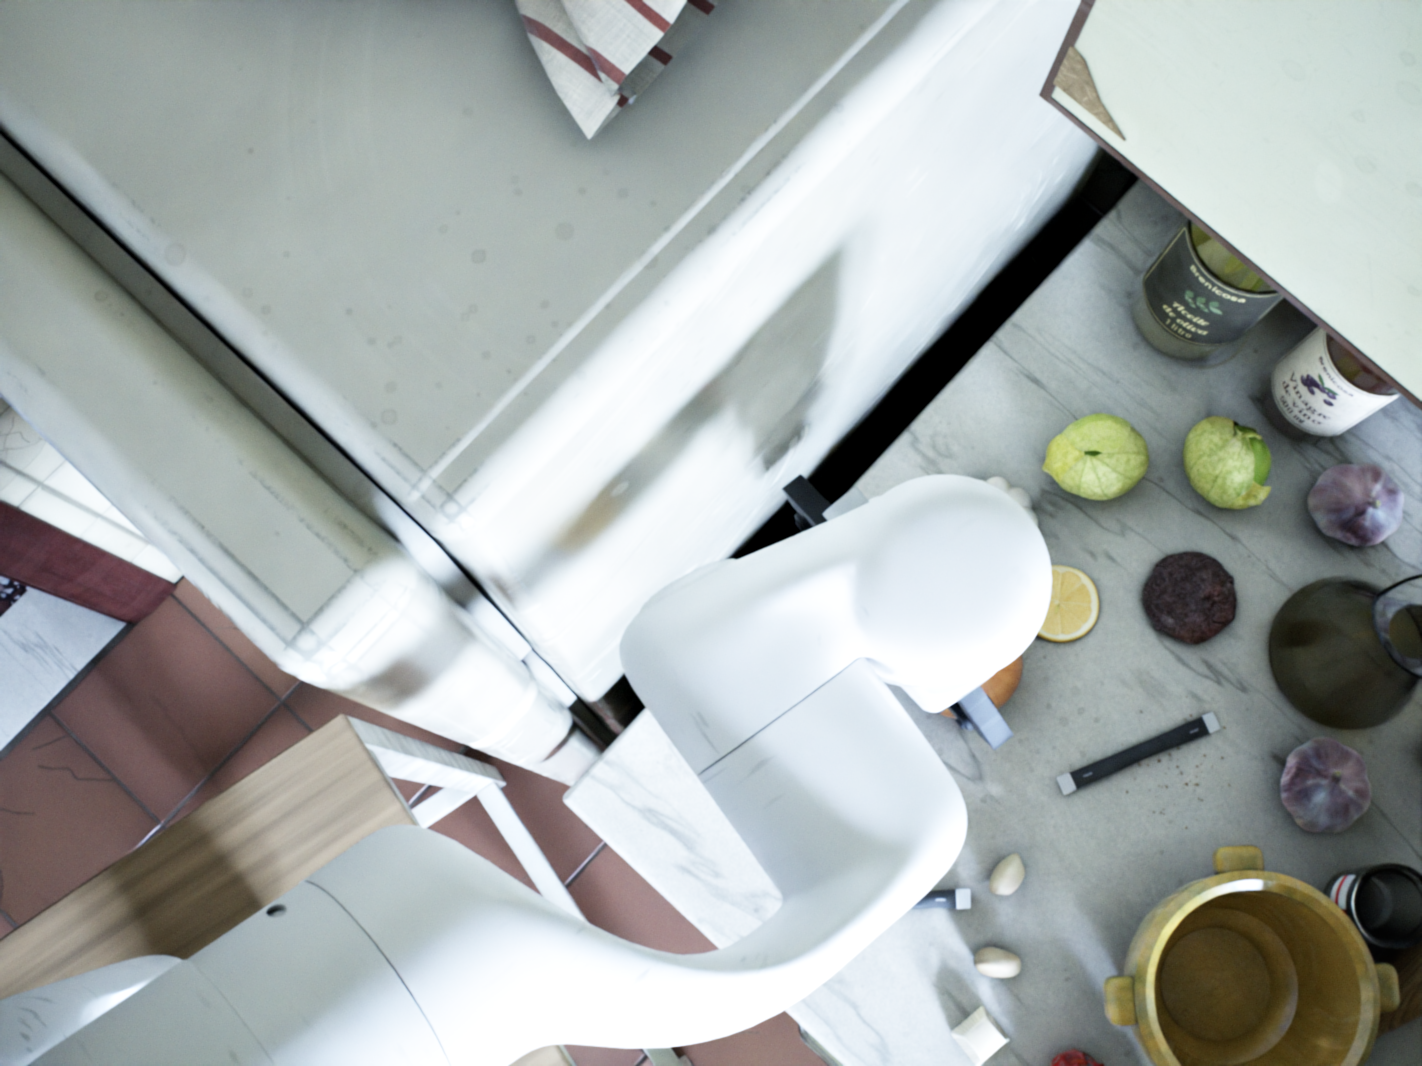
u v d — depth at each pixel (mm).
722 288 492
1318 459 1042
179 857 1048
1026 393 1051
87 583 1698
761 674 537
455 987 455
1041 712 1008
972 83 565
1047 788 999
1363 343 461
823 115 487
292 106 486
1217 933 961
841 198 532
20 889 1837
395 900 462
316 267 476
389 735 1212
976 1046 950
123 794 1860
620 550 684
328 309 473
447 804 1729
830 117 488
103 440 466
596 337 472
